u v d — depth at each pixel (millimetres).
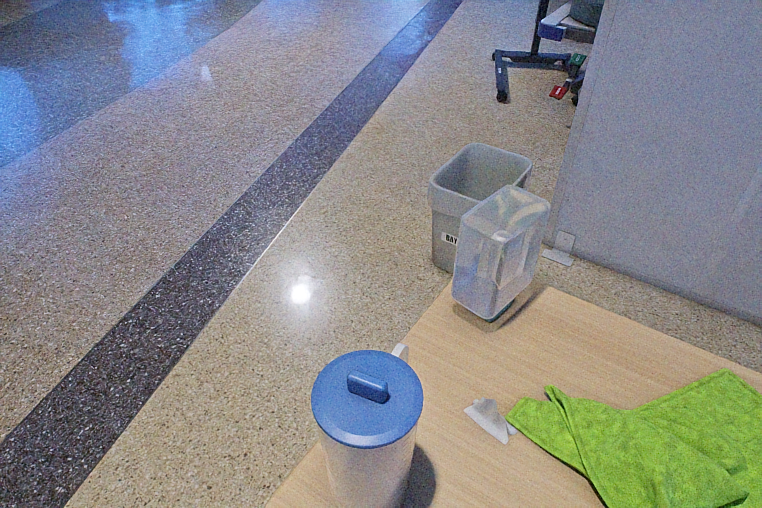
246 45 3943
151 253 2128
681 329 1844
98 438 1511
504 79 3499
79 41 3977
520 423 618
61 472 1434
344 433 425
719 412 634
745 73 1486
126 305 1908
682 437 576
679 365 691
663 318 1883
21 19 4359
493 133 2926
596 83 1728
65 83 3389
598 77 1714
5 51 3807
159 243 2176
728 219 1726
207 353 1746
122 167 2623
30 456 1468
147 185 2502
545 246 2183
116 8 4611
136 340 1785
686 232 1829
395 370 472
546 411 623
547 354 703
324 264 2086
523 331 733
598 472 556
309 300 1935
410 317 1876
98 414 1570
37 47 3874
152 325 1837
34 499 1378
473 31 4229
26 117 3024
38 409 1581
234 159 2690
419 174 2597
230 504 1372
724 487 527
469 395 653
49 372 1683
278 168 2628
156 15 4471
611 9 1585
